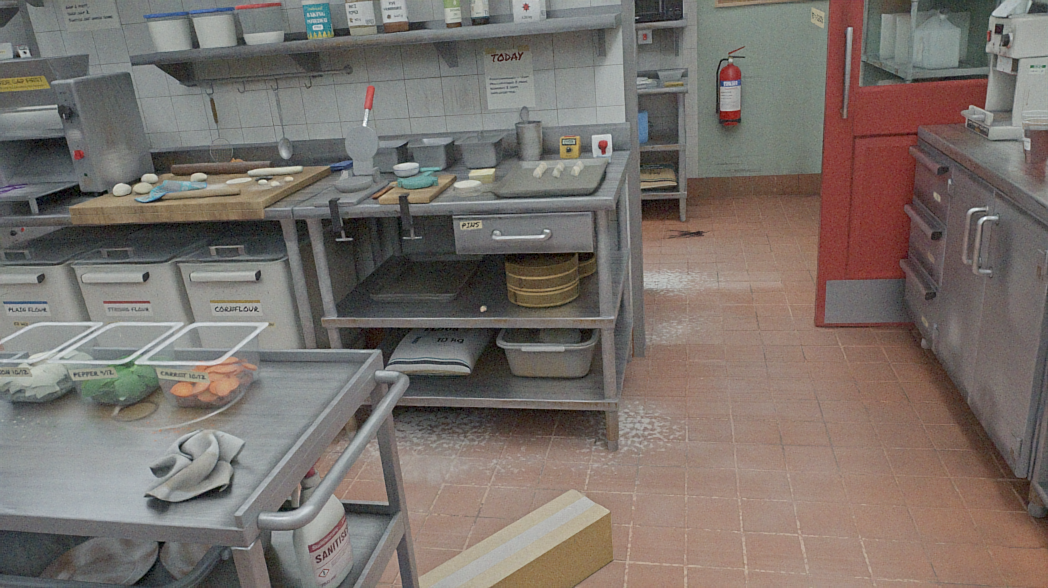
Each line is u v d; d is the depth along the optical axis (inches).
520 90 119.18
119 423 51.63
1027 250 78.94
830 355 125.72
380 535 59.42
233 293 108.62
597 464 102.25
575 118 119.21
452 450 108.41
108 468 46.34
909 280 122.16
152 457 47.11
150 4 126.55
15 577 49.26
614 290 106.45
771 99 212.72
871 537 84.59
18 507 43.24
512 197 95.25
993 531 83.83
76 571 57.94
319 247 102.73
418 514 95.38
